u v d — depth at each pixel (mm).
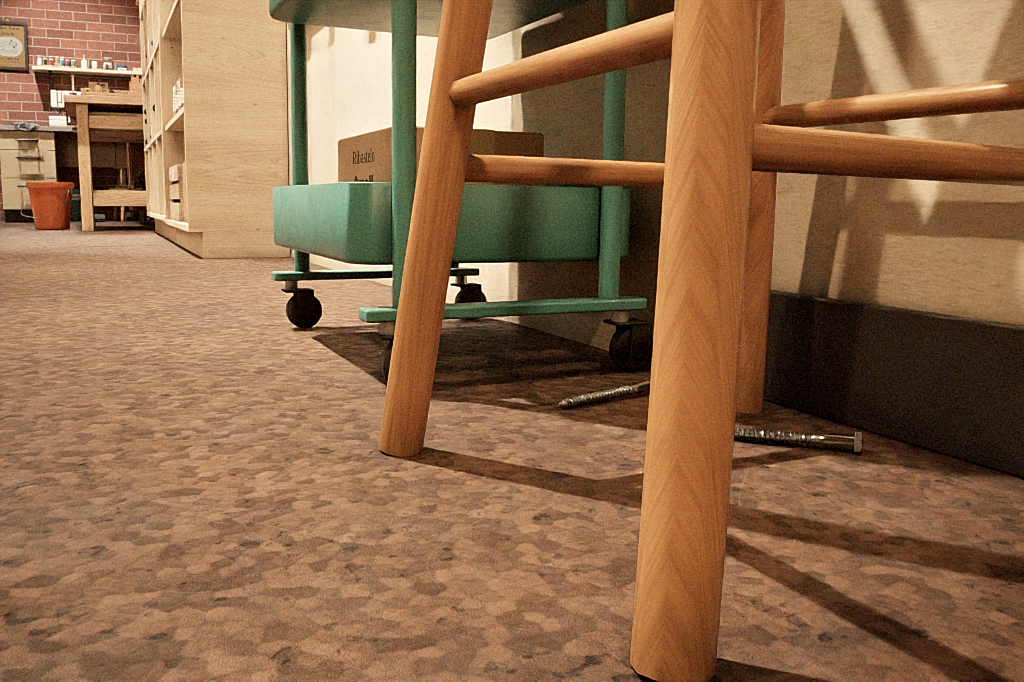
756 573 397
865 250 658
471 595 371
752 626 346
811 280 712
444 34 519
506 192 806
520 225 818
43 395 730
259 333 1097
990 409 557
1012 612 356
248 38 2458
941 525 458
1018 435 539
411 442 574
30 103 6712
